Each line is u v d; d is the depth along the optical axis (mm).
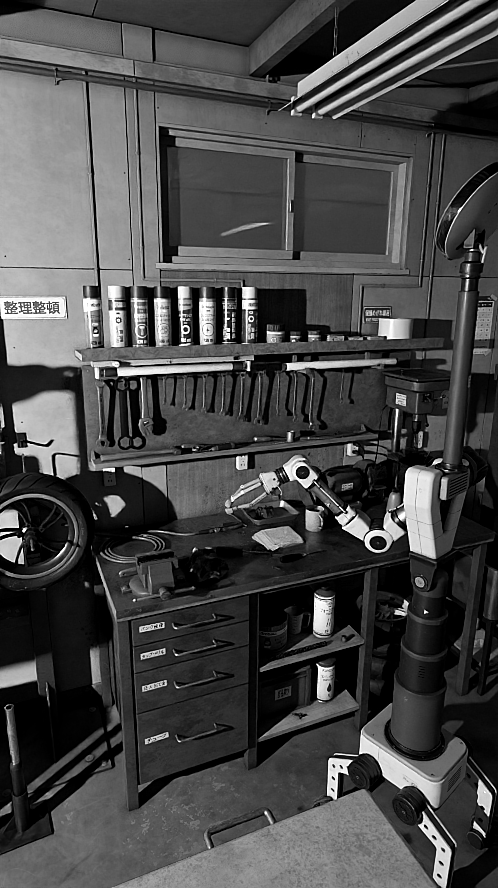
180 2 1804
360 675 2349
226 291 2170
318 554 2174
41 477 1986
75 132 1967
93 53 1899
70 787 2129
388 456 2700
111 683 2496
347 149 2389
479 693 2632
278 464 2637
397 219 2629
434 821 1686
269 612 2265
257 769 2215
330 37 2044
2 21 1814
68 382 2170
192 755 2059
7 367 2071
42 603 2226
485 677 2606
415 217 2595
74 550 2088
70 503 2024
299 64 2220
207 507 2546
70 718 2456
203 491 2518
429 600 1674
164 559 1818
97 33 1925
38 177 1957
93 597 2436
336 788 1960
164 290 2077
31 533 1991
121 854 1877
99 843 1914
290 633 2329
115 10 1859
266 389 2488
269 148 2299
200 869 759
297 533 2361
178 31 2006
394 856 779
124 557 2116
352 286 2556
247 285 2357
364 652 2303
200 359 2159
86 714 2480
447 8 1177
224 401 2391
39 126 1921
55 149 1956
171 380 2306
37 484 1963
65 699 2500
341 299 2550
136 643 1849
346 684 2648
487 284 2860
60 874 1811
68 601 2395
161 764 2014
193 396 2361
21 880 1792
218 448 2349
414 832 1961
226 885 739
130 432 2293
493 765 2242
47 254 2029
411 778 1754
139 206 2105
